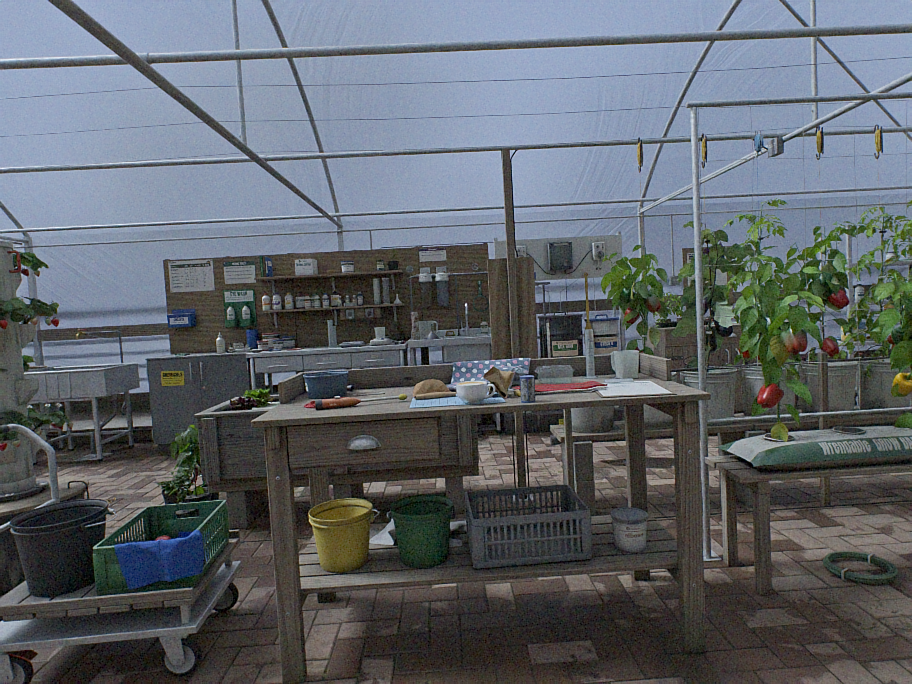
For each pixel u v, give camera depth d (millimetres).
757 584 2180
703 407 2439
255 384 5071
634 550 1951
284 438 1749
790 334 2097
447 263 5601
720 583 2271
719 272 5743
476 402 1792
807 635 1899
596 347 5348
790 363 2991
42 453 5375
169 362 5102
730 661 1785
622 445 4504
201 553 1876
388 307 5603
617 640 1928
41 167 3198
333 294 5490
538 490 2180
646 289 3122
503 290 3341
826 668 1733
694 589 1821
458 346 5135
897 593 2128
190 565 1853
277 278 5314
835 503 3046
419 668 1834
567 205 5286
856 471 2150
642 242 5729
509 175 3263
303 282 5561
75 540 1887
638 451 2302
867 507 2969
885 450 2164
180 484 3139
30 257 2773
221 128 2536
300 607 1799
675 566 1865
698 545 1813
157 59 1945
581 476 2999
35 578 1861
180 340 5548
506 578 1847
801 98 2385
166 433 5135
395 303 5438
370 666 1859
